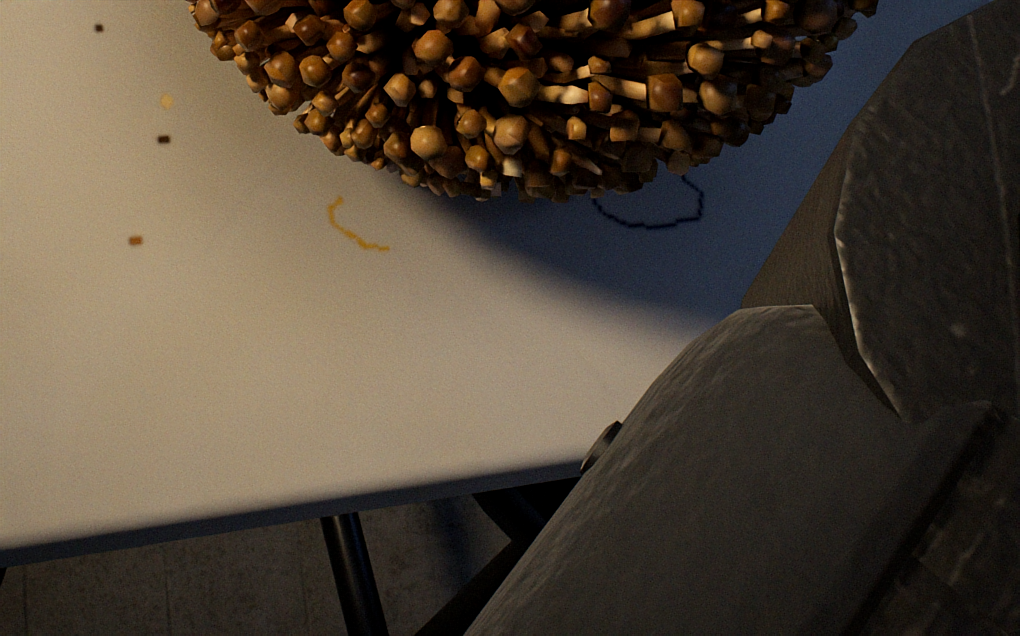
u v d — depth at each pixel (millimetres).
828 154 392
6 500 312
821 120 395
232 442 328
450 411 342
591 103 273
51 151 344
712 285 369
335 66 294
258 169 354
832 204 51
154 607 1012
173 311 336
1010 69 52
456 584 1064
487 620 51
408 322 348
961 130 51
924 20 416
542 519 635
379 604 863
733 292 370
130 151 348
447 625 757
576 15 280
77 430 321
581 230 367
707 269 371
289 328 340
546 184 293
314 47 313
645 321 362
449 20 264
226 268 342
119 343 330
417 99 314
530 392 348
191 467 324
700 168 381
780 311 52
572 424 347
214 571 1030
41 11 356
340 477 330
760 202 382
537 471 347
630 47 292
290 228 350
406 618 1047
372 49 294
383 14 305
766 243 377
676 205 376
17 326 327
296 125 308
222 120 356
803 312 51
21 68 350
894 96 52
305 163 357
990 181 50
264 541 1045
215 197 348
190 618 1014
